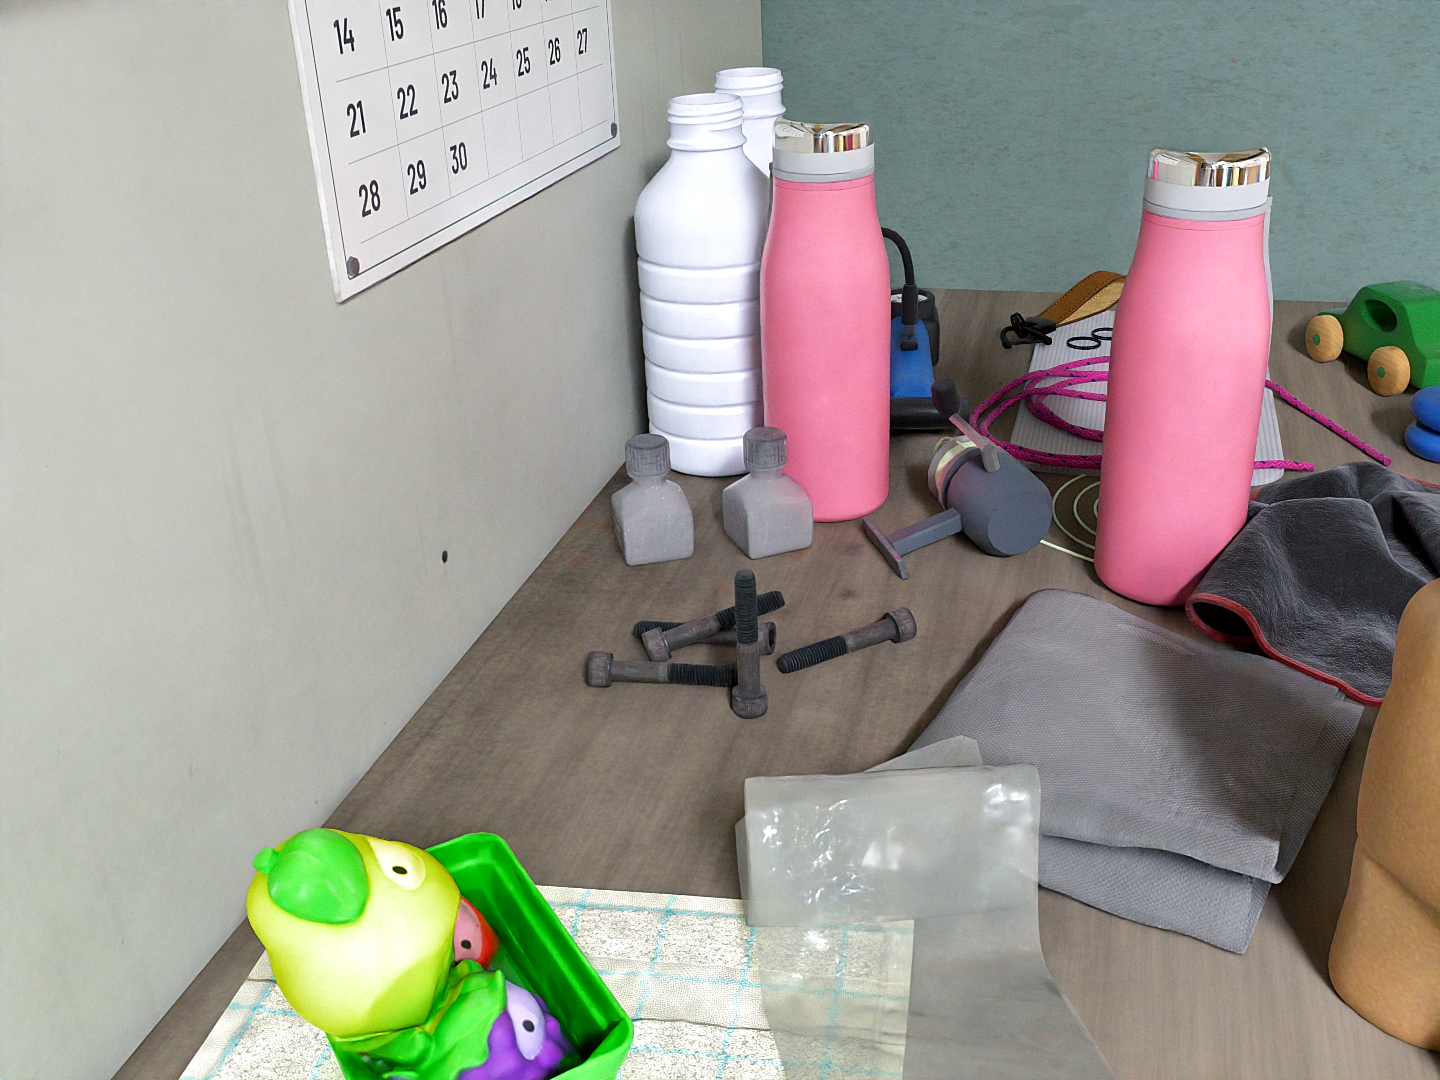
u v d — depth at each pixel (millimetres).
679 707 645
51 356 419
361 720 615
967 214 1195
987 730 568
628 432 927
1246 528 685
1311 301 1139
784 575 755
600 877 541
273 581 541
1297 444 883
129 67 442
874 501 810
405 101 603
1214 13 1080
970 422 926
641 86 898
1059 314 1093
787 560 771
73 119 420
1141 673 621
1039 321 1082
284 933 374
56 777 435
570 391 822
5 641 410
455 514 689
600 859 550
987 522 741
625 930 508
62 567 430
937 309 1162
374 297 598
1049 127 1147
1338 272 1138
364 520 604
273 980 493
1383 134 1086
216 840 519
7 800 416
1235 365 646
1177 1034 459
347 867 378
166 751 486
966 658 672
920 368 923
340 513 585
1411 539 715
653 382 865
